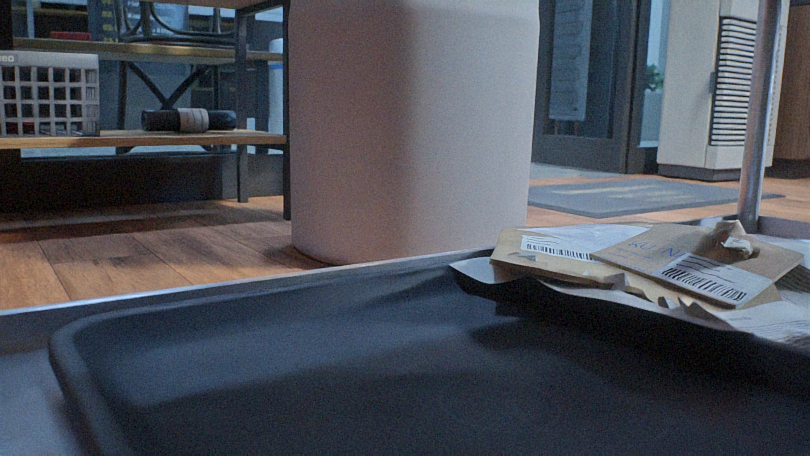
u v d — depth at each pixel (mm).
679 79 2859
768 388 310
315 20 1110
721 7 2668
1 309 885
